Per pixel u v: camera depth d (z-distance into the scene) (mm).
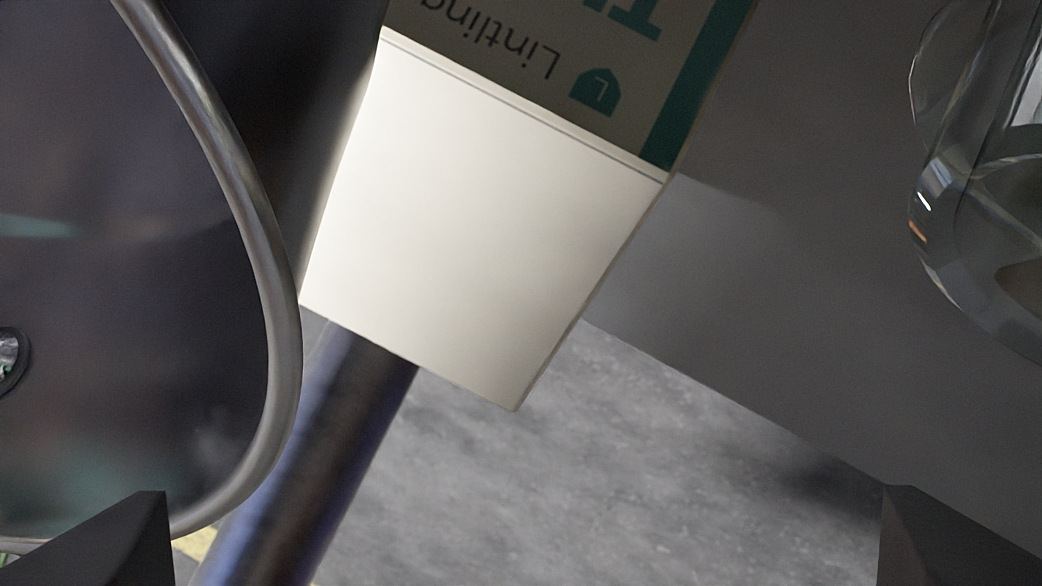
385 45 421
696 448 2264
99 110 314
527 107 420
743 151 529
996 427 580
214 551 965
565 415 2316
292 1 206
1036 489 596
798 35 488
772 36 492
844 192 526
